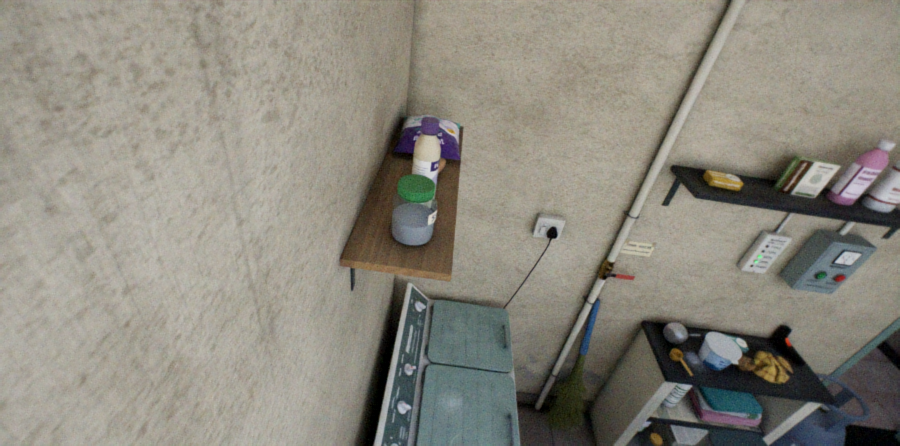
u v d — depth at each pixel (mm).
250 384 384
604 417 2120
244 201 322
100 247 189
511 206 1538
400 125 1193
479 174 1466
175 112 226
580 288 1766
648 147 1362
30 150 151
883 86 1201
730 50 1170
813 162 1248
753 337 1862
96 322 193
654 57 1194
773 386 1643
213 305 297
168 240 236
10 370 156
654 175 1378
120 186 195
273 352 434
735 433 1153
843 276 1508
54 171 162
